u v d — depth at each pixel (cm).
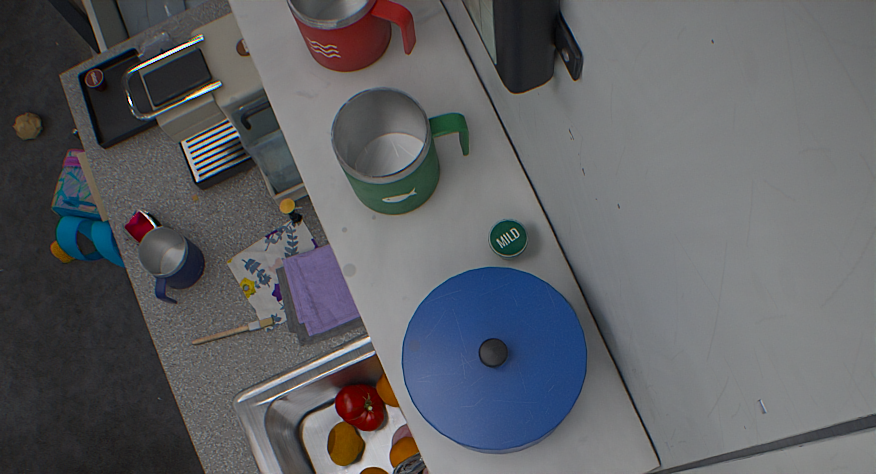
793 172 29.7
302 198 149.0
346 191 82.1
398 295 81.8
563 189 69.9
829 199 28.0
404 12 74.9
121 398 238.9
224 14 150.3
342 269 81.9
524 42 47.8
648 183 47.0
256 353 147.9
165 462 238.3
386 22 79.4
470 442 71.8
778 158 30.3
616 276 65.5
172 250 148.0
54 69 242.8
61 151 241.8
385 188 74.5
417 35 82.8
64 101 242.4
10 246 240.6
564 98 55.9
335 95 82.5
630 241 56.7
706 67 32.5
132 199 149.0
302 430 164.4
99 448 238.4
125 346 239.5
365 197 78.2
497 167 82.2
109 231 200.5
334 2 82.3
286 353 147.9
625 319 69.4
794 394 39.7
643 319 63.2
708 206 39.7
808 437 41.2
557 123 61.2
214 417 147.5
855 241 27.6
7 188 241.3
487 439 71.8
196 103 124.2
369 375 158.7
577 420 81.3
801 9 23.9
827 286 31.3
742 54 29.0
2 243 240.7
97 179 149.1
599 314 79.5
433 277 81.8
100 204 196.2
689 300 49.7
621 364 79.9
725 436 55.2
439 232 82.0
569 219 73.1
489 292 72.2
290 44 82.7
